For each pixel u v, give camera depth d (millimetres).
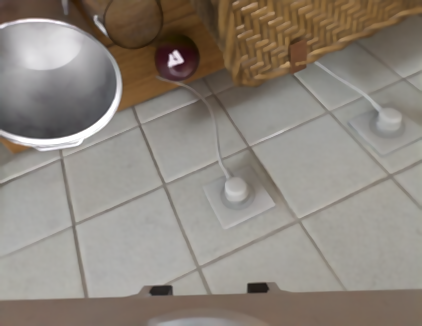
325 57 693
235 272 464
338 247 461
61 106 521
